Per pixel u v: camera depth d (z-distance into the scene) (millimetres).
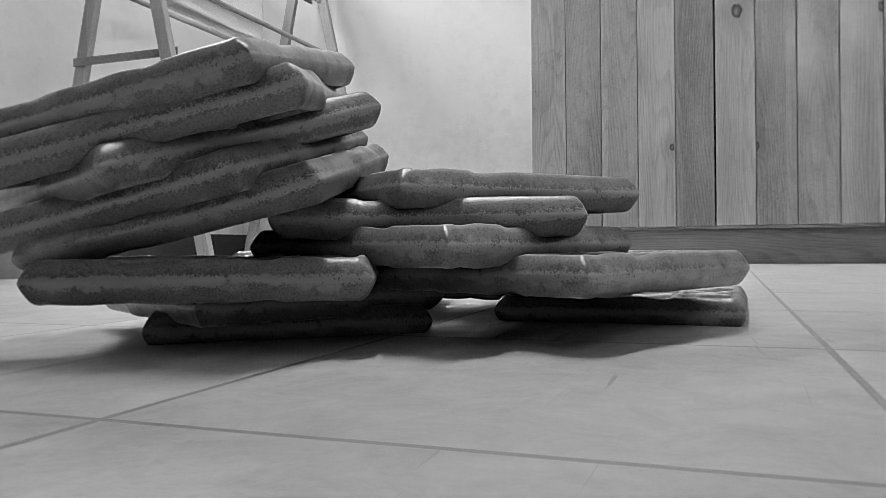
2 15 1904
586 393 271
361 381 300
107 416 242
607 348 387
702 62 1860
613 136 1932
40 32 2010
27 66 1972
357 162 434
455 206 403
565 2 1971
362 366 337
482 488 166
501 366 333
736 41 1834
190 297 360
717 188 1850
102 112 351
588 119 1953
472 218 401
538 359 352
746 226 1847
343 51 2718
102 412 248
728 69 1840
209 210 368
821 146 1773
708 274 433
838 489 163
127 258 399
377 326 453
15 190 421
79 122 350
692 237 1931
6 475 180
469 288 413
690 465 182
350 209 403
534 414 238
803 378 296
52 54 2046
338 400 263
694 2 1865
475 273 406
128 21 2310
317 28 2753
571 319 518
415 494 163
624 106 1922
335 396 270
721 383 287
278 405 256
